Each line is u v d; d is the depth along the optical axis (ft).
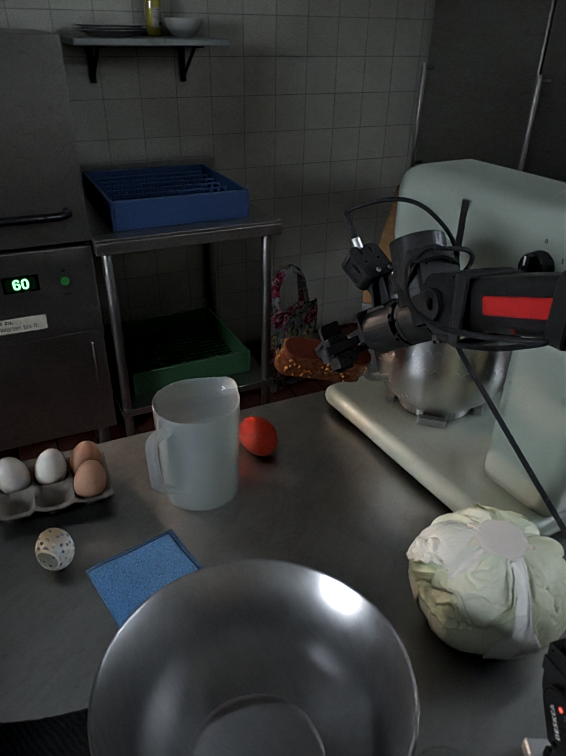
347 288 11.073
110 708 1.645
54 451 2.785
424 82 9.312
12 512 2.718
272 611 2.028
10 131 5.658
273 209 9.686
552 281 1.469
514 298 1.614
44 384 7.040
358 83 9.273
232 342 8.841
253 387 8.281
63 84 5.657
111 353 8.894
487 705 2.013
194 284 9.732
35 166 5.888
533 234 2.227
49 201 6.094
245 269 9.993
